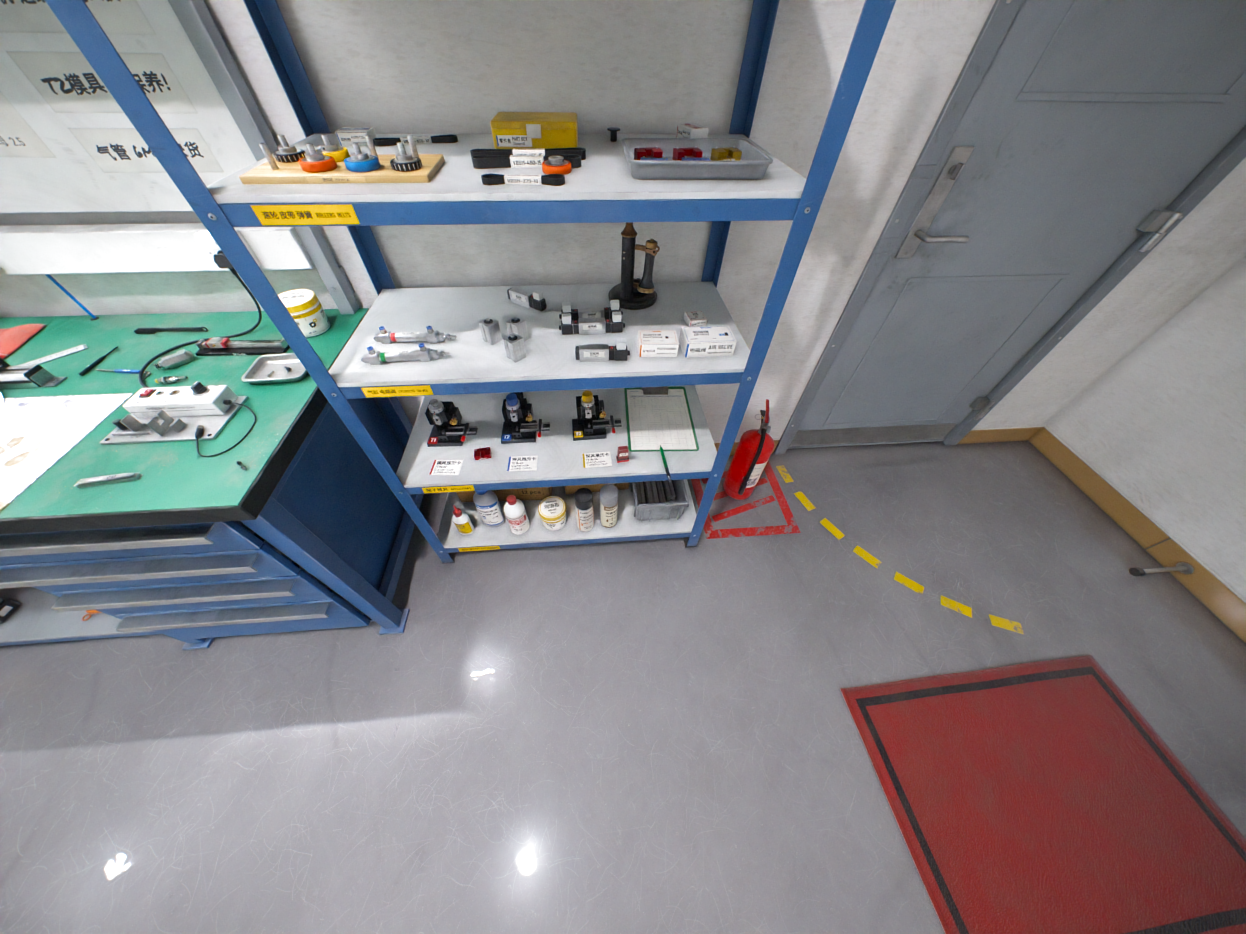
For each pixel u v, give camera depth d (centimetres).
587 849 99.9
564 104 89.0
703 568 150.9
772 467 185.1
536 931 90.9
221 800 105.0
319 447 105.8
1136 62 92.4
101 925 90.6
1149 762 112.8
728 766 111.3
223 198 59.0
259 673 125.1
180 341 105.5
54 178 89.0
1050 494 176.9
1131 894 95.6
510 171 69.4
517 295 107.2
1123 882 97.0
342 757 111.4
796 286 126.8
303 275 112.2
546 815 104.0
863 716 119.2
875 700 122.0
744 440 151.5
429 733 115.4
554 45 81.9
